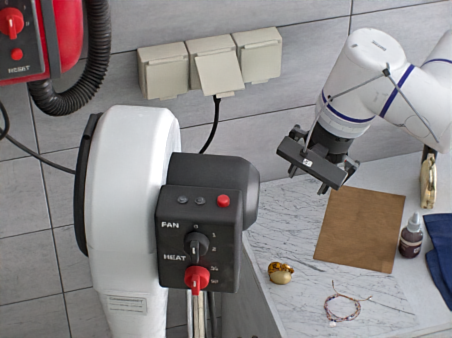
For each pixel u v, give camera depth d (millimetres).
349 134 1639
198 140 1909
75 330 2185
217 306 2268
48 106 1605
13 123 1757
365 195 1999
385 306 1785
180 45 1728
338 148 1677
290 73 1861
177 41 1738
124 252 1181
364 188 2017
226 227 1114
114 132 1174
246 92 1862
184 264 1165
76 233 1189
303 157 1649
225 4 1714
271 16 1759
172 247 1147
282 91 1886
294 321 1759
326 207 1973
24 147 1741
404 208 1974
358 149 2051
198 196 1137
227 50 1718
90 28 1629
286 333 1741
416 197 1997
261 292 1825
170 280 1188
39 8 1347
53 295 2088
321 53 1850
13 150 1798
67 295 2100
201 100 1844
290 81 1874
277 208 1972
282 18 1769
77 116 1787
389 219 1949
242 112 1893
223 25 1743
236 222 1110
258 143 1959
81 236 1186
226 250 1141
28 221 1926
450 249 1864
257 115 1909
